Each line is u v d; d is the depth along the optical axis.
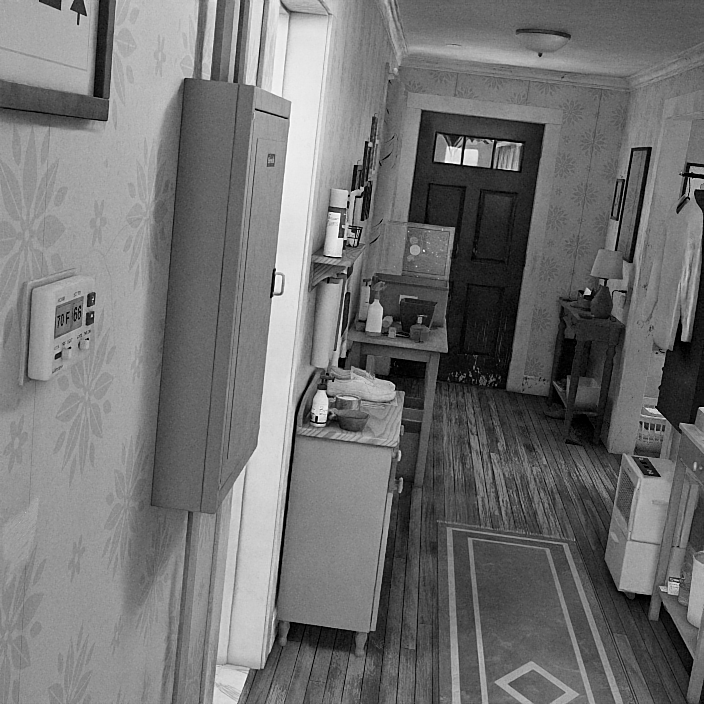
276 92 2.906
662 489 4.004
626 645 3.735
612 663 3.570
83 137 1.014
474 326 7.769
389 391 3.716
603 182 7.489
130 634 1.475
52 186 0.948
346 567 3.344
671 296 4.336
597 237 7.567
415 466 5.312
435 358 5.131
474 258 7.680
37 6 0.841
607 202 7.514
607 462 6.155
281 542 3.442
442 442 6.171
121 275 1.203
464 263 7.682
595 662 3.562
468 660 3.470
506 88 7.420
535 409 7.325
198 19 1.412
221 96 1.375
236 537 3.170
